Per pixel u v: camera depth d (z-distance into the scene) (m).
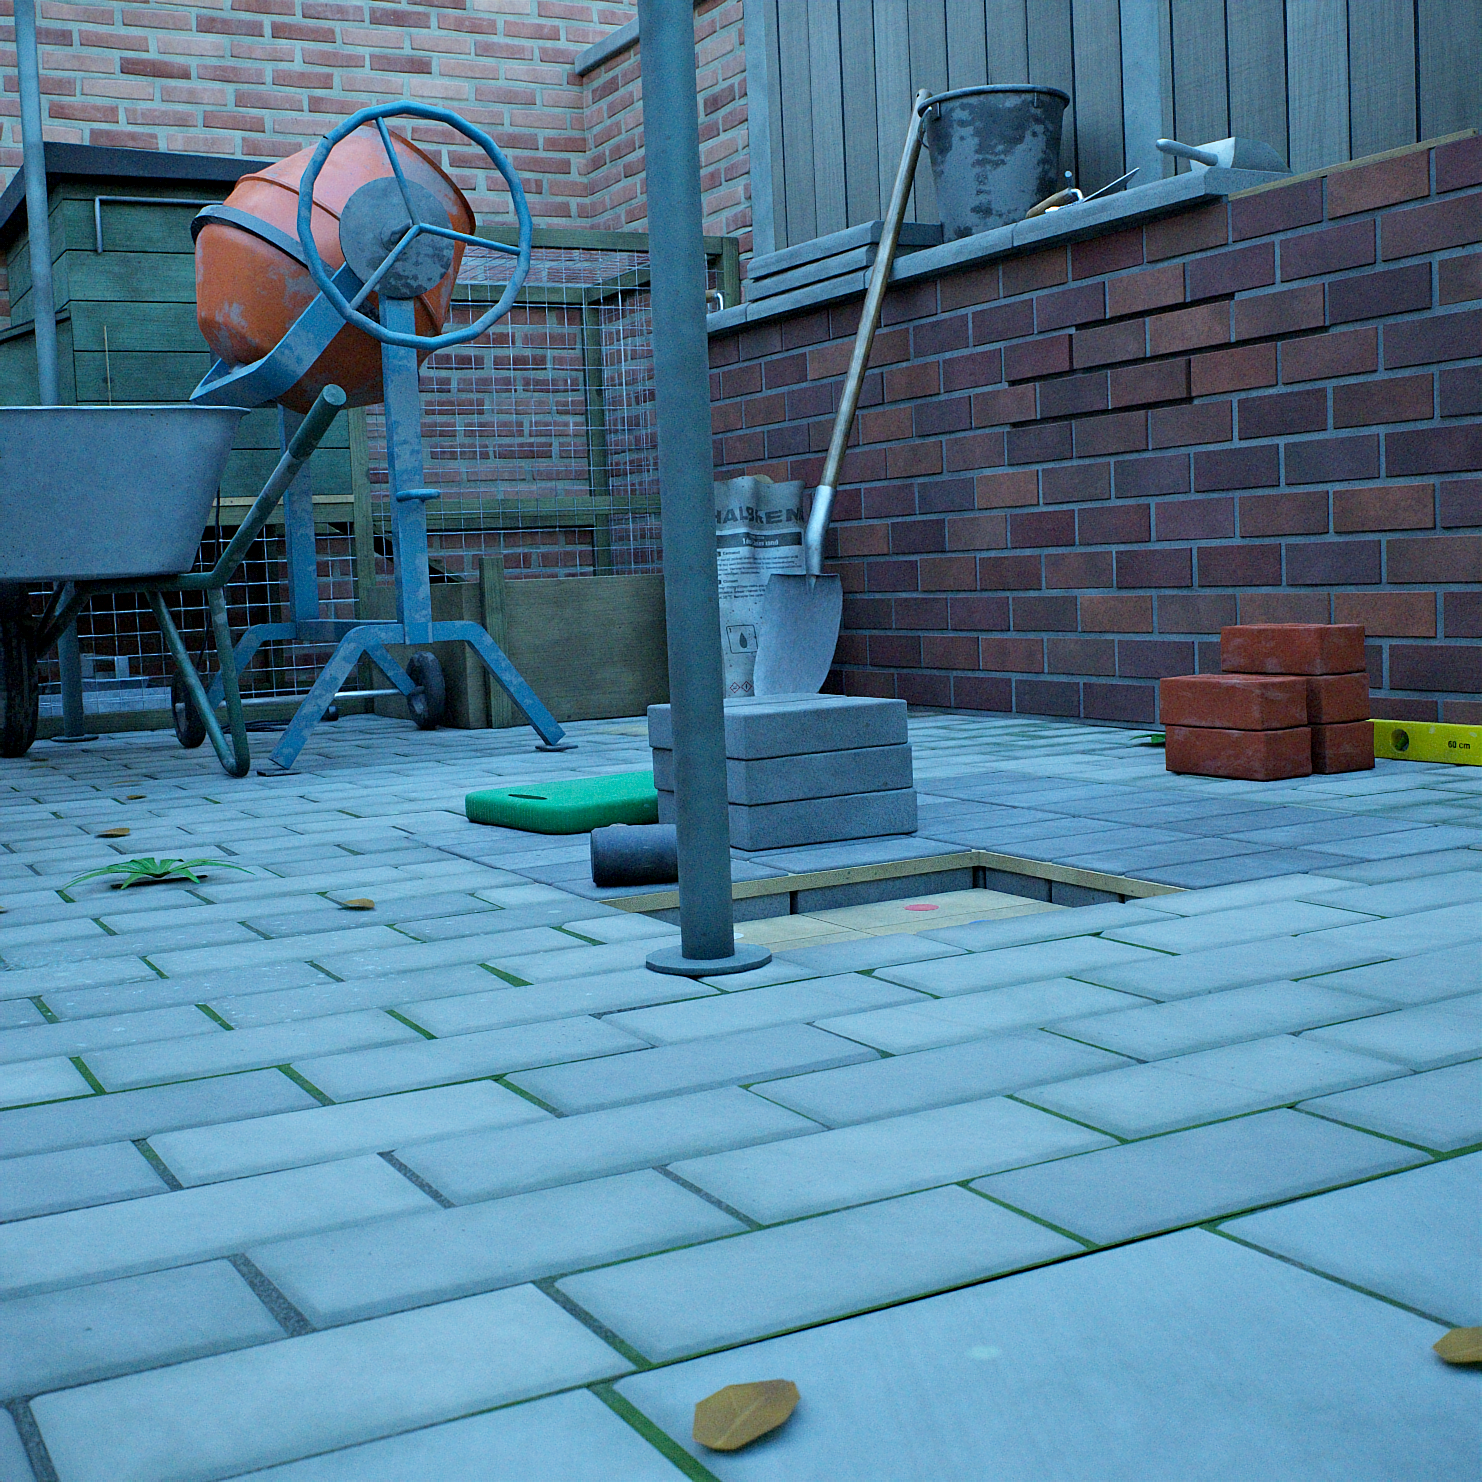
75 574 2.987
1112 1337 0.739
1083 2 3.635
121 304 4.181
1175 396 3.100
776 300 4.144
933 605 3.773
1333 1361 0.707
